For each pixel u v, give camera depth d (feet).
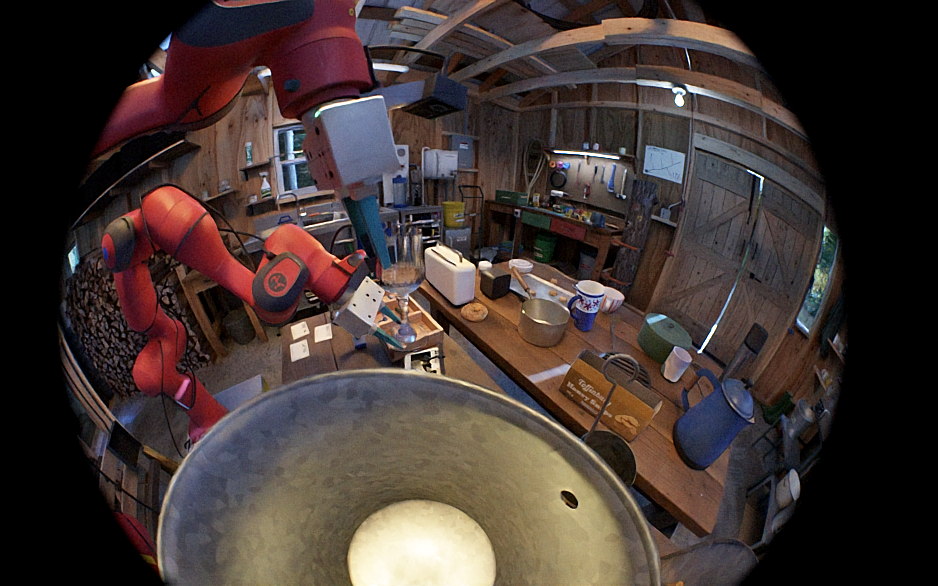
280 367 4.639
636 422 1.060
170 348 0.905
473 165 8.926
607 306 2.336
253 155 4.273
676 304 5.841
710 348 4.782
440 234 7.340
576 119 6.491
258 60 0.193
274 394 0.419
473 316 2.309
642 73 2.207
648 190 4.299
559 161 7.830
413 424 0.598
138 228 0.373
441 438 0.612
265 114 3.754
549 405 1.560
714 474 0.657
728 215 3.226
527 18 1.893
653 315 2.020
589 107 5.661
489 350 2.060
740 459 1.681
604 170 6.416
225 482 0.276
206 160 3.252
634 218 4.921
